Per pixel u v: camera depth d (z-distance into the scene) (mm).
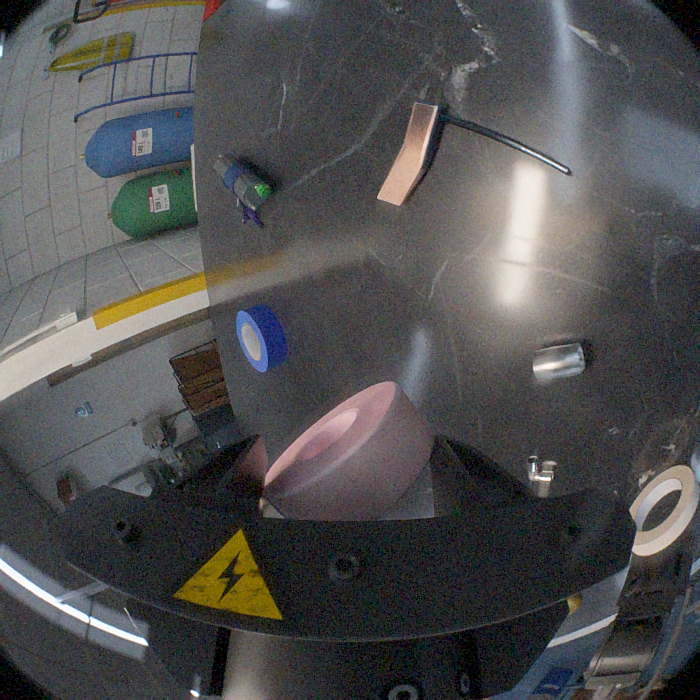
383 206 358
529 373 298
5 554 883
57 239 1390
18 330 737
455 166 272
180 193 1620
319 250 475
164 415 3337
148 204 1504
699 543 127
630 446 221
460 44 192
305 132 395
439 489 104
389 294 406
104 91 1090
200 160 685
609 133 146
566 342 256
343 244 432
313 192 435
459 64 207
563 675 1016
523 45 151
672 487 167
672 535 119
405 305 394
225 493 54
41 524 1902
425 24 198
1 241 1017
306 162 419
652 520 199
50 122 909
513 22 138
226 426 3311
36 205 1150
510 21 140
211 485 98
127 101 1155
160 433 3137
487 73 195
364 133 329
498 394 337
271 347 636
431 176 296
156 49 1141
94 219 1551
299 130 401
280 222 522
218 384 3101
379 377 482
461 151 259
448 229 309
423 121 254
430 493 492
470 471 103
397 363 442
